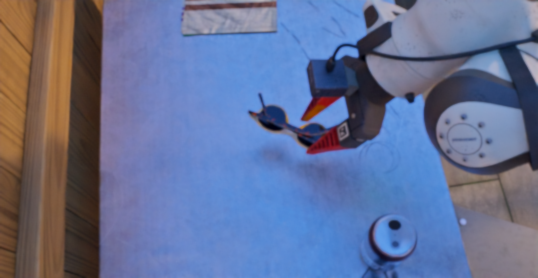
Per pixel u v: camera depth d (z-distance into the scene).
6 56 0.688
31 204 0.666
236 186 0.795
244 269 0.741
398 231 0.645
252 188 0.793
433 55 0.513
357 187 0.789
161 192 0.794
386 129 0.828
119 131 0.841
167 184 0.799
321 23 0.920
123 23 0.934
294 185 0.793
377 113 0.609
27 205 0.666
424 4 0.501
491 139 0.417
